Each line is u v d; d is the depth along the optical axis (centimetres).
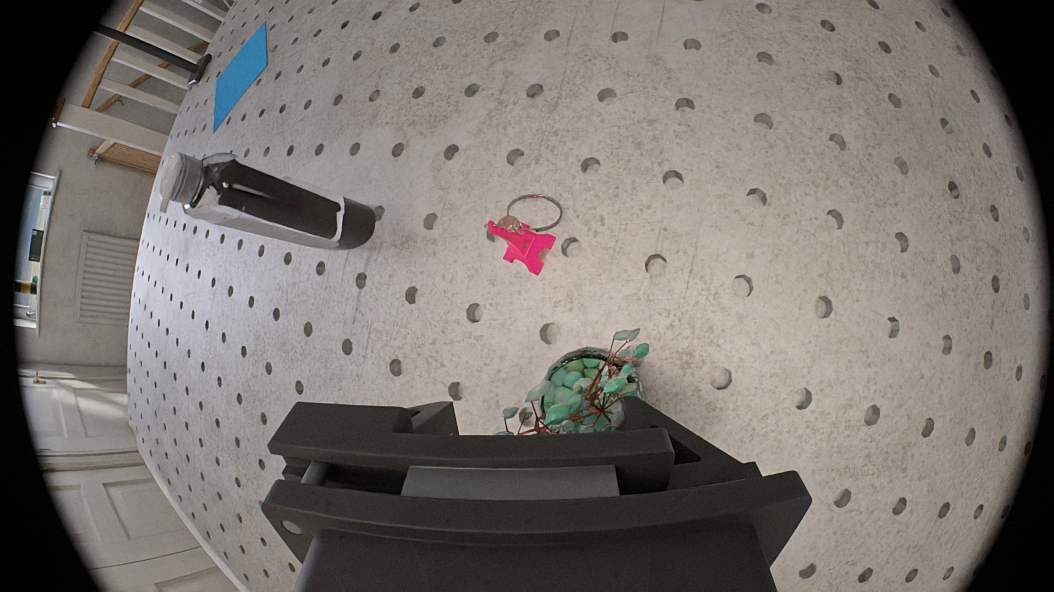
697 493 6.5
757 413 20.3
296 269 32.8
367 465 7.9
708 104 22.2
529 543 6.2
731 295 21.3
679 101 23.2
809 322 19.6
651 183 23.2
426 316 27.6
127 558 49.8
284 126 36.0
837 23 18.8
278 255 33.9
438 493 7.1
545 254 25.1
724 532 6.0
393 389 28.1
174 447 42.6
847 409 18.3
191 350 40.2
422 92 30.7
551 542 6.2
